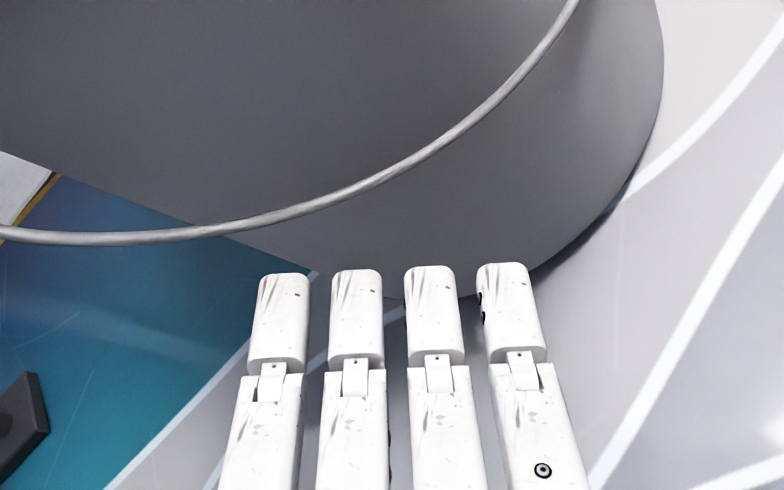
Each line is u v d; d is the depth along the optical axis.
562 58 0.227
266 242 0.266
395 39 0.178
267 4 0.154
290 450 0.144
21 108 0.168
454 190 0.242
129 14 0.145
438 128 0.211
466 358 0.337
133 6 0.143
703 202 0.302
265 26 0.158
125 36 0.149
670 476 0.271
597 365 0.301
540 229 0.292
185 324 0.465
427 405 0.150
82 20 0.143
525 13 0.202
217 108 0.175
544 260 0.318
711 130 0.312
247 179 0.207
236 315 0.441
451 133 0.192
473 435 0.144
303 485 0.364
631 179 0.324
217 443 0.409
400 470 0.335
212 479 0.401
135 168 0.199
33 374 0.534
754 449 0.259
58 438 0.496
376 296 0.177
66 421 0.498
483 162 0.236
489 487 0.308
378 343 0.166
